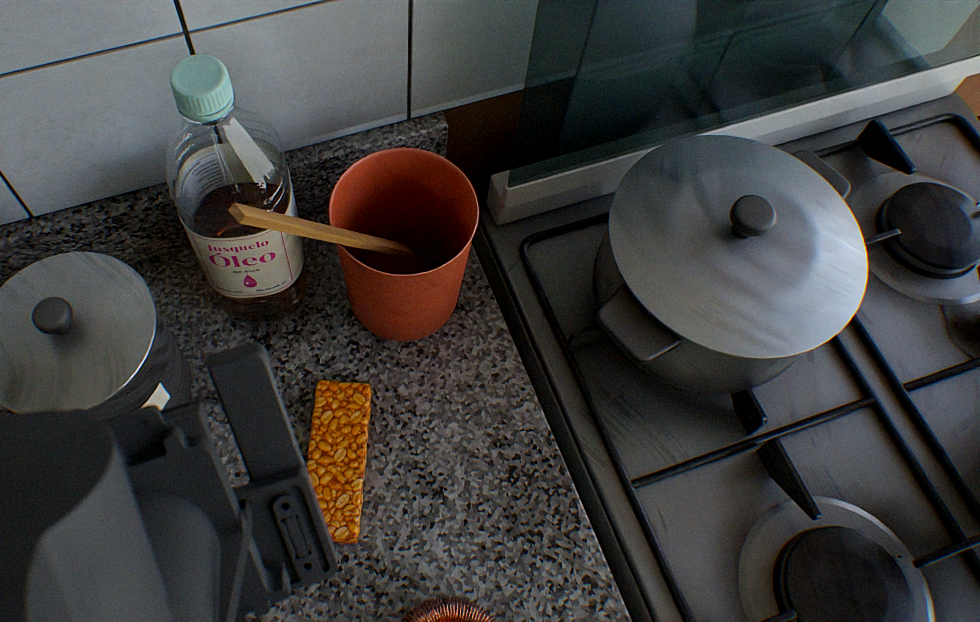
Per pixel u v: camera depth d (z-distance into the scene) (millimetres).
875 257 768
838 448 684
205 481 286
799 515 654
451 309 689
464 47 651
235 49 574
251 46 576
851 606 602
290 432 313
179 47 556
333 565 330
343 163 704
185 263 729
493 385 679
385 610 597
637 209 629
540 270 759
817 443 686
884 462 679
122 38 534
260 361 301
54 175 621
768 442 656
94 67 547
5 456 192
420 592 603
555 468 648
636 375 712
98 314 560
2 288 573
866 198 799
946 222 761
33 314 534
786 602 613
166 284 719
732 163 647
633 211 629
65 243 672
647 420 693
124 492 189
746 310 587
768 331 583
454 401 672
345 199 634
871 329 736
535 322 734
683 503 661
